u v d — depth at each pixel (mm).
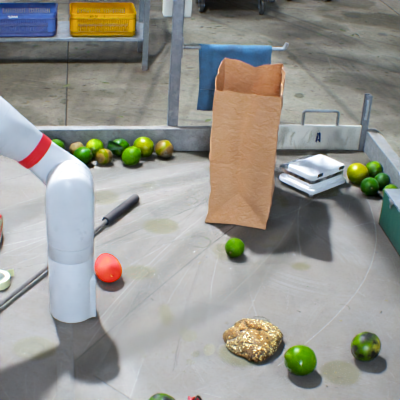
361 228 2090
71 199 1525
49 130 2356
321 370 1573
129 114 4555
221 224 2066
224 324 1693
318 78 5316
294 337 1665
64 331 1634
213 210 2061
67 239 1568
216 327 1682
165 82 5055
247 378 1542
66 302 1637
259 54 2364
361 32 6430
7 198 2118
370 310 1765
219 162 1989
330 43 6071
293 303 1774
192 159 2396
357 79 5361
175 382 1519
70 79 5014
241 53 2354
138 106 4670
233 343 1606
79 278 1616
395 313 1758
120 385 1501
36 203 2104
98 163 2335
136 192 2192
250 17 6576
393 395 1513
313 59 5678
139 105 4685
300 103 4878
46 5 5230
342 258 1953
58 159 1567
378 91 5180
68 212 1538
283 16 6682
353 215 2150
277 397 1497
